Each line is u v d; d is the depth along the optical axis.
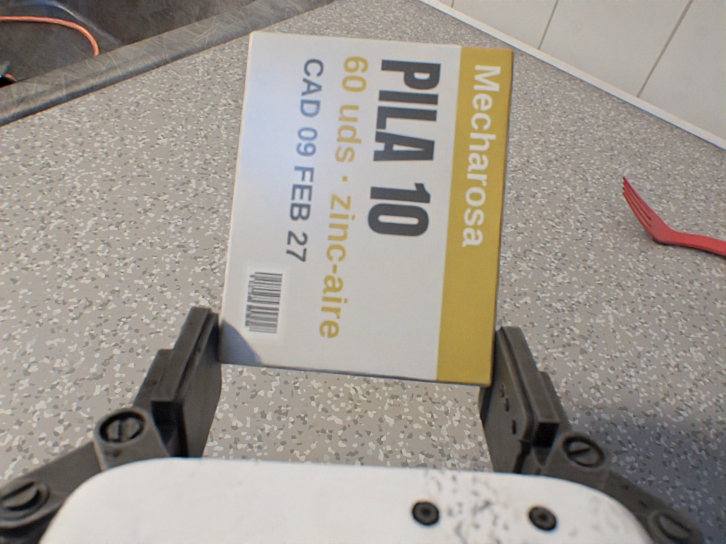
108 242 0.325
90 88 0.414
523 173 0.422
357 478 0.099
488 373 0.161
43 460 0.243
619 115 0.496
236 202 0.167
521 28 0.542
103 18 0.775
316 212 0.166
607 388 0.306
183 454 0.138
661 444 0.288
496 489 0.099
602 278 0.361
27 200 0.338
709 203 0.429
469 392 0.293
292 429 0.267
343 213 0.166
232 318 0.164
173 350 0.143
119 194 0.352
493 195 0.165
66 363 0.273
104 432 0.125
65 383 0.267
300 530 0.089
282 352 0.163
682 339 0.336
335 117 0.168
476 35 0.559
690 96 0.480
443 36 0.548
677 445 0.289
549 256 0.367
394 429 0.274
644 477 0.275
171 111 0.413
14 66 0.710
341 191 0.166
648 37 0.477
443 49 0.169
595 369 0.314
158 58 0.449
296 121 0.168
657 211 0.414
